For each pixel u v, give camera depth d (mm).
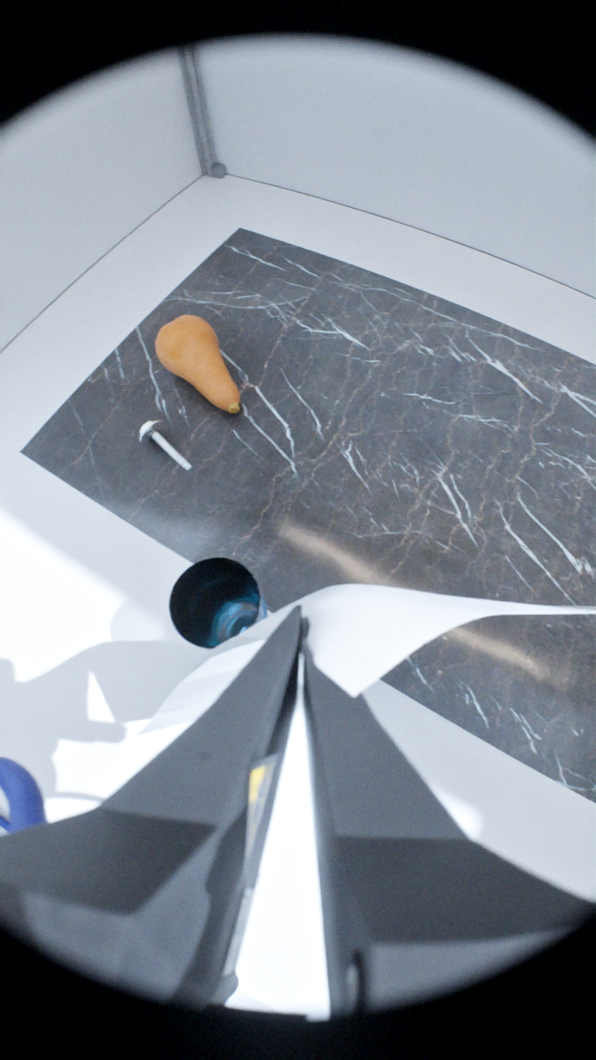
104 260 591
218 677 201
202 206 628
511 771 330
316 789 67
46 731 360
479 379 473
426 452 442
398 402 467
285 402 475
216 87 529
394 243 570
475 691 355
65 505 443
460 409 460
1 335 524
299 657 96
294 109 514
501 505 416
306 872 312
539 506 413
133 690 371
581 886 290
